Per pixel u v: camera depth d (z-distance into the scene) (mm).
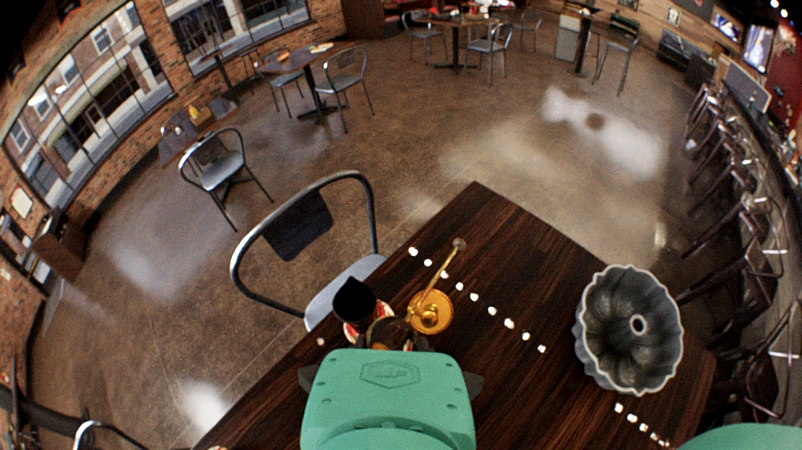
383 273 611
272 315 1577
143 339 1532
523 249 610
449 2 5287
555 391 447
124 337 1546
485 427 431
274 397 484
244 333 1525
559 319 518
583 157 2089
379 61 3602
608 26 6243
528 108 2543
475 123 2408
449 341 521
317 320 863
